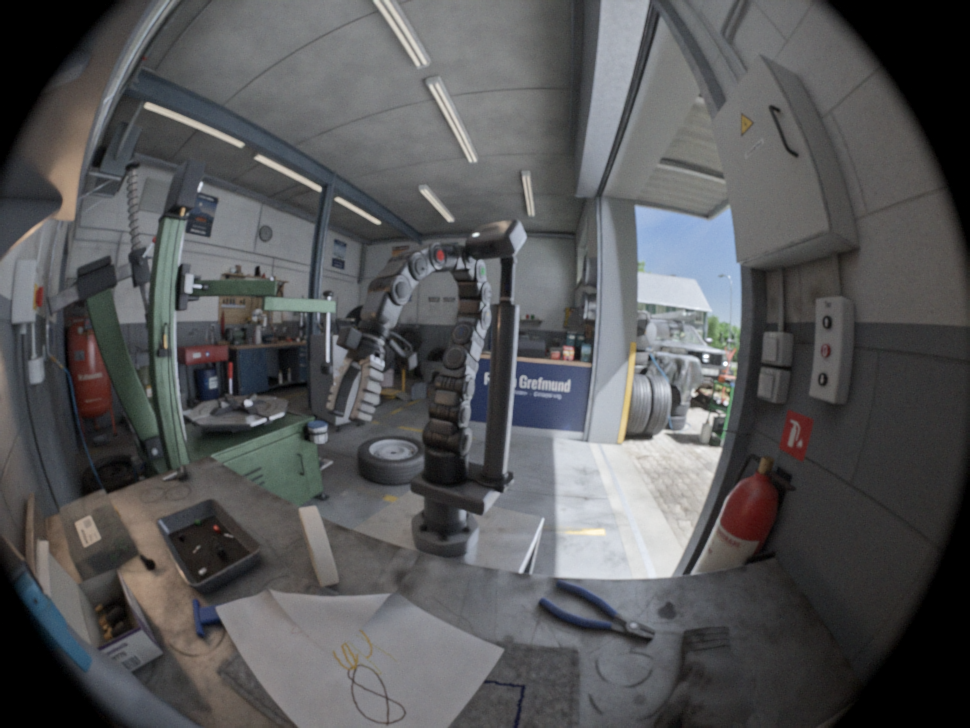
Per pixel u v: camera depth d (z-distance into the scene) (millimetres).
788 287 404
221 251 3274
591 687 154
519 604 293
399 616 258
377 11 883
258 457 1259
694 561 613
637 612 248
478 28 1129
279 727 71
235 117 1596
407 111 2209
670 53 667
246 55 883
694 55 392
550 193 4053
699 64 399
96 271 428
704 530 601
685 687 105
